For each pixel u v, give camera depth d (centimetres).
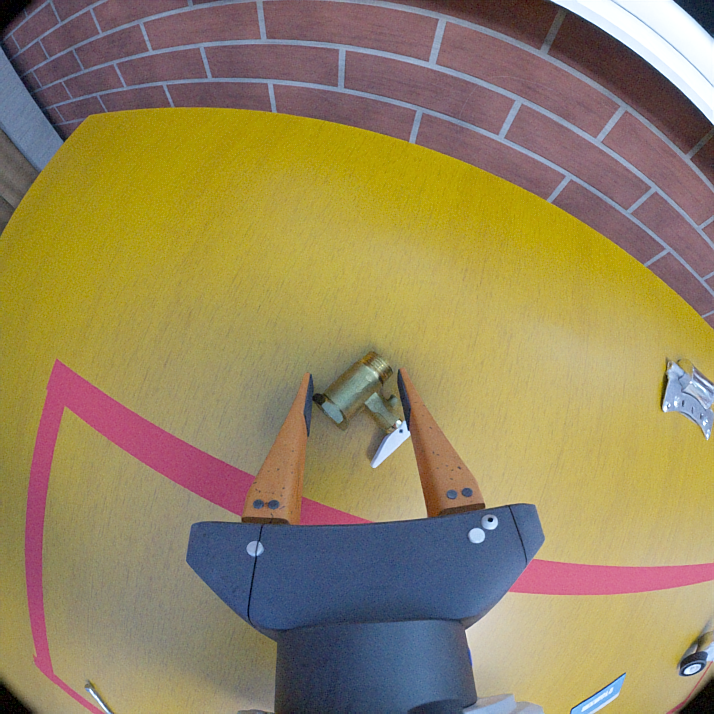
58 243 23.7
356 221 25.0
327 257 24.1
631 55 13.1
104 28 20.6
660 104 15.9
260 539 9.6
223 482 20.1
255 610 7.3
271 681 16.3
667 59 8.4
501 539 9.0
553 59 19.7
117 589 17.1
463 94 30.1
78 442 19.8
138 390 21.1
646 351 24.2
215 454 20.6
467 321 23.5
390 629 6.1
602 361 23.6
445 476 12.5
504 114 30.4
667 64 8.4
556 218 26.7
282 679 5.6
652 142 21.2
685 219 26.8
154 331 22.2
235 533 9.7
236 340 22.4
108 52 26.5
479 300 24.0
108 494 19.1
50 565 16.5
